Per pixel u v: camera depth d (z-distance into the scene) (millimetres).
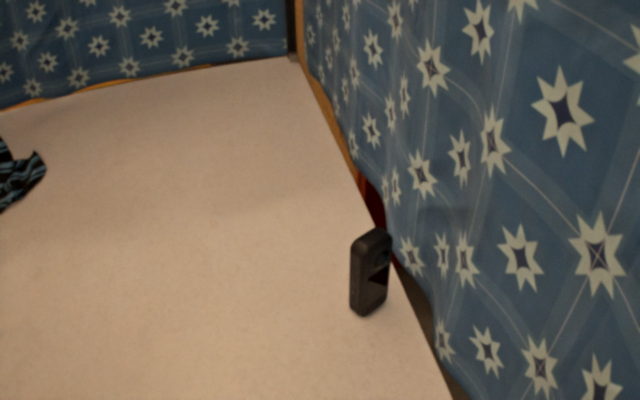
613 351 262
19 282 619
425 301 1573
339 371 537
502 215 374
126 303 603
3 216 726
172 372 530
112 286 623
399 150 591
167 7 996
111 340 558
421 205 563
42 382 503
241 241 689
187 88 1028
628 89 227
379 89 661
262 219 722
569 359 319
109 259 660
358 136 771
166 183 786
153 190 773
